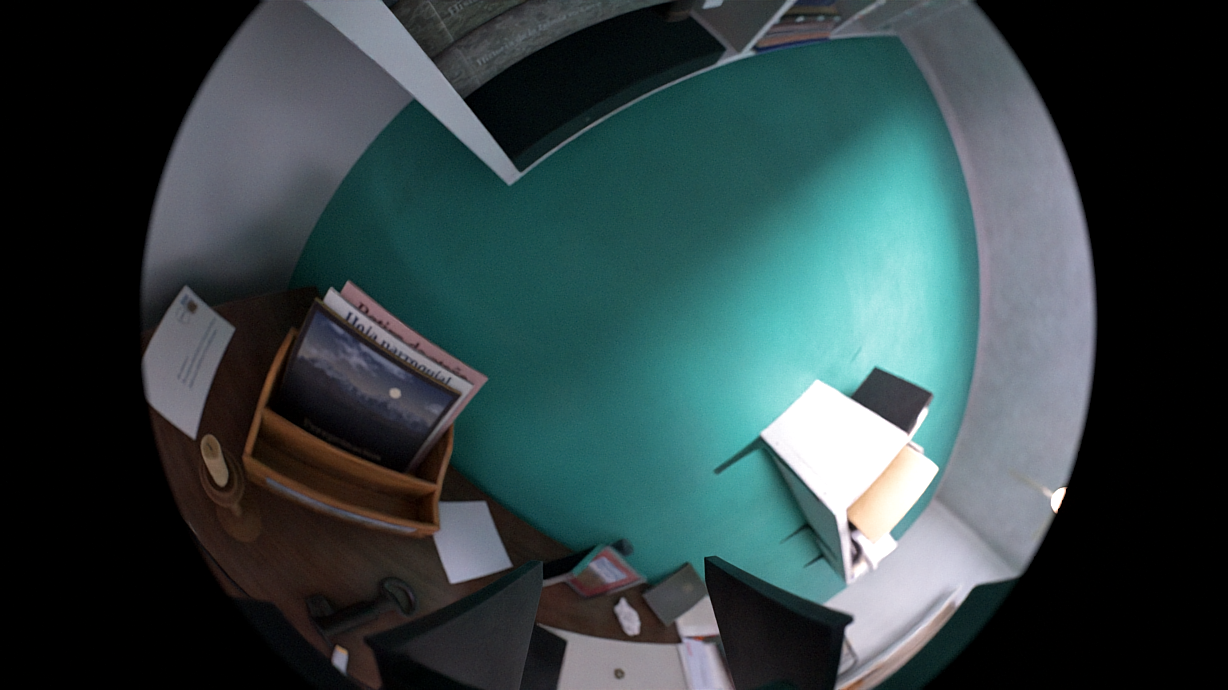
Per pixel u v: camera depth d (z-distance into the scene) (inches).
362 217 11.54
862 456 10.26
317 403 6.54
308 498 4.05
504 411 15.17
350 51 3.85
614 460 16.70
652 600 16.96
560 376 15.05
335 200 10.81
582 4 3.83
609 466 16.78
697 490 18.28
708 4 5.16
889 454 8.87
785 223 14.56
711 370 16.01
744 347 15.95
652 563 20.43
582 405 15.58
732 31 8.89
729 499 19.11
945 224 16.77
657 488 17.72
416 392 9.70
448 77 3.96
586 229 13.55
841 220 14.94
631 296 14.53
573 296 14.20
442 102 4.18
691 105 12.48
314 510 4.49
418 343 9.45
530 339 14.43
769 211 14.30
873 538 6.92
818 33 8.68
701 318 15.22
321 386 6.59
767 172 13.76
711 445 17.34
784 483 19.77
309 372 6.09
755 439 17.65
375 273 12.46
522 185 12.67
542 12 3.59
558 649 7.60
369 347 7.77
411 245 12.50
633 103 12.21
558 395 15.29
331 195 10.57
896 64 11.34
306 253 11.06
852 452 10.99
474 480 16.11
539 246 13.47
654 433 16.54
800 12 6.54
